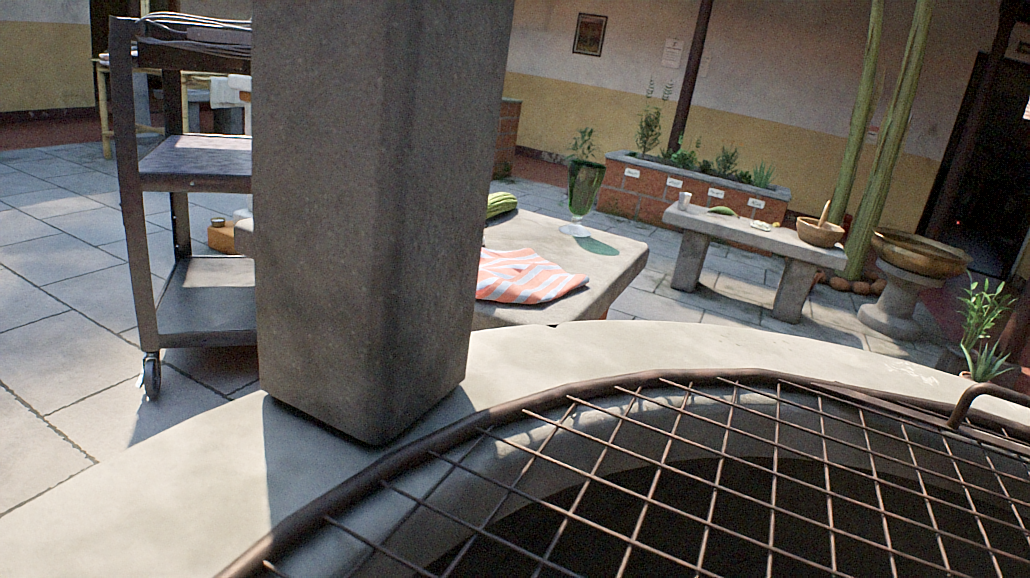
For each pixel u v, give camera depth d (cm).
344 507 29.9
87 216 280.0
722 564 61.0
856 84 520.5
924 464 52.4
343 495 30.0
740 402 50.6
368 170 28.3
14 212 269.4
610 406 45.8
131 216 135.5
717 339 61.7
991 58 365.6
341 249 30.7
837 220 390.9
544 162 672.5
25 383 148.5
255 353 186.6
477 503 38.2
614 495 50.3
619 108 628.9
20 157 370.5
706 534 32.3
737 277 358.8
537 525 46.1
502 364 49.2
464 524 30.0
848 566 59.5
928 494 53.5
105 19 903.6
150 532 26.8
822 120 544.4
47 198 297.0
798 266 283.6
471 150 33.9
